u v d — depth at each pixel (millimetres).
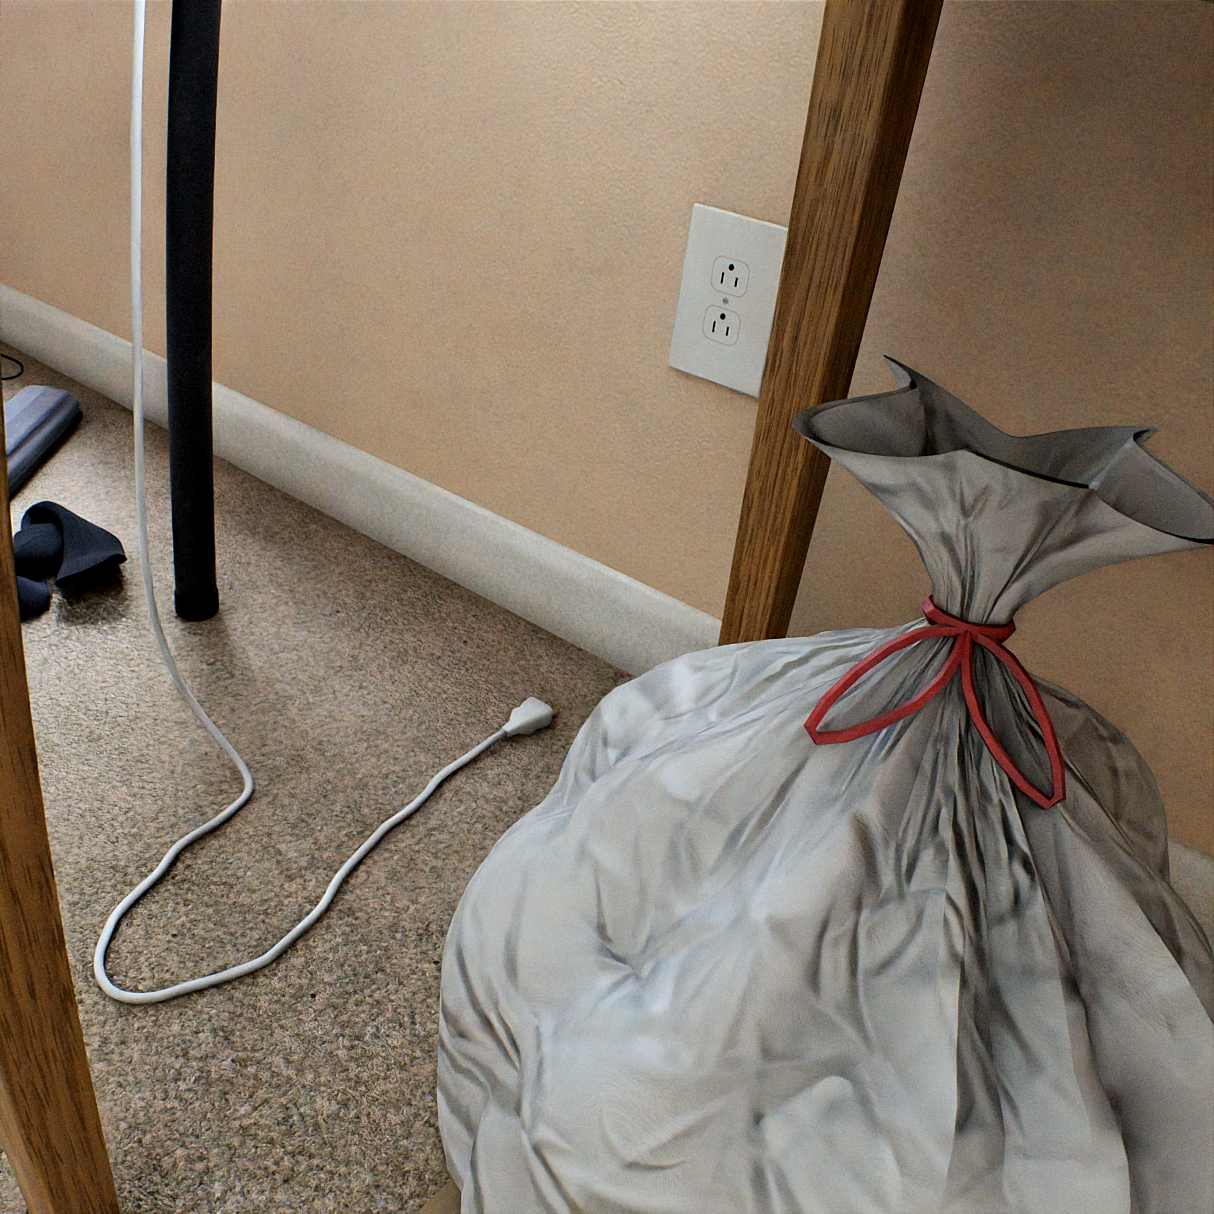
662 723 512
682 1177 395
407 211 1062
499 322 1042
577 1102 403
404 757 913
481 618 1119
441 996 518
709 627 1010
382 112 1039
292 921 741
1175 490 388
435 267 1065
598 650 1088
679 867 435
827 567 928
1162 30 651
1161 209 691
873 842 405
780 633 862
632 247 933
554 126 936
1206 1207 386
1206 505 382
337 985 702
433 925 761
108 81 1276
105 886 734
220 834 799
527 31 918
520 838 485
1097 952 394
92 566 995
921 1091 366
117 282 1390
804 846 405
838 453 386
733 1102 394
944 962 381
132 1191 551
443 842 834
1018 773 401
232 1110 608
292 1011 677
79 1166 454
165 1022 650
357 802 856
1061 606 823
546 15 902
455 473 1139
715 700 498
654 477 999
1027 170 732
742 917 399
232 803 830
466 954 486
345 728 932
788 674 478
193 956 699
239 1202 560
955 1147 356
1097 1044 387
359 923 751
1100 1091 367
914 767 417
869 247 714
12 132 1444
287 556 1165
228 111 1165
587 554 1072
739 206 865
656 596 1035
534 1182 431
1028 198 739
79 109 1330
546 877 463
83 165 1360
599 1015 420
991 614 416
